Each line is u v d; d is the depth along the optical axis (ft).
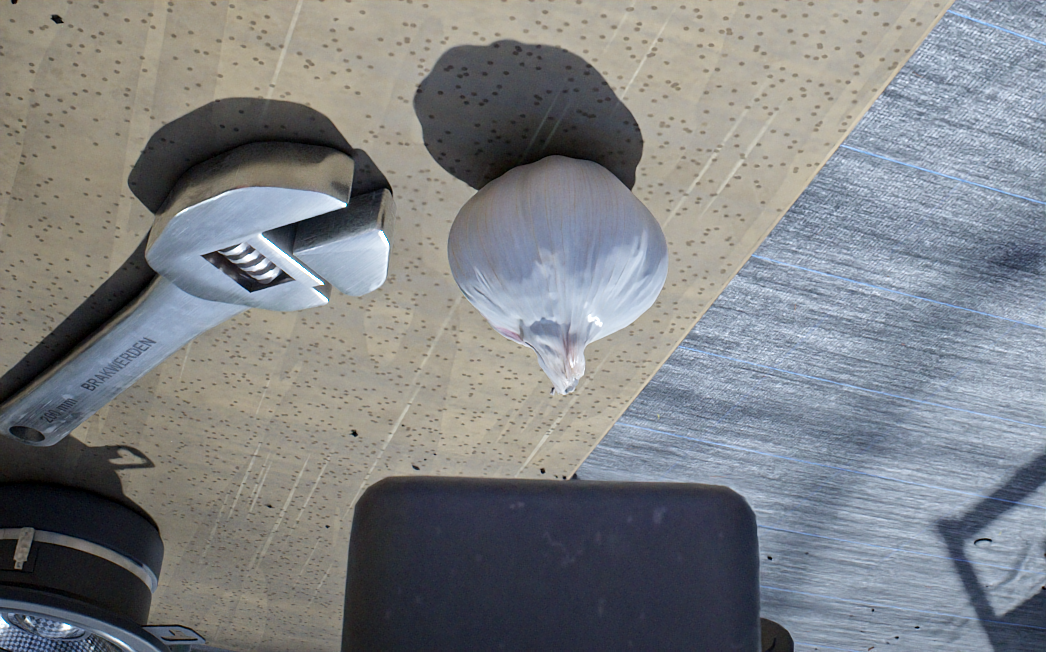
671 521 0.278
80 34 1.083
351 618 0.266
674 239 1.278
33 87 1.127
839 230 6.216
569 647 0.264
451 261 1.143
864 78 1.125
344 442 1.555
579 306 1.107
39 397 1.438
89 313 1.371
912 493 8.083
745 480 7.933
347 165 1.173
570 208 1.104
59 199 1.236
